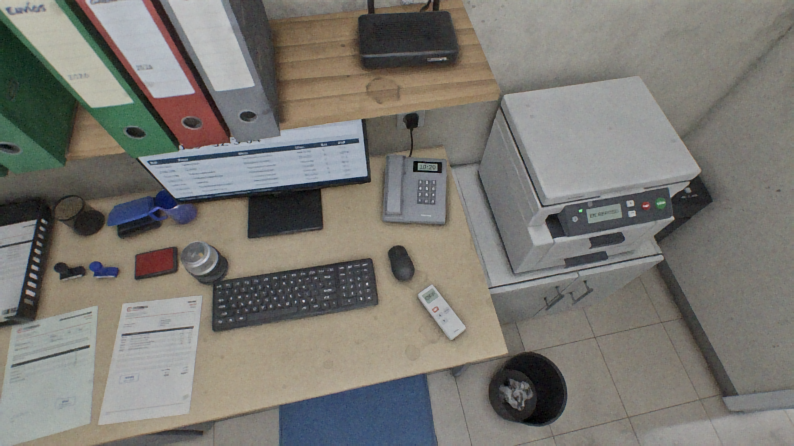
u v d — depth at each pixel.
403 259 1.155
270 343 1.076
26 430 0.968
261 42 0.689
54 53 0.504
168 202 1.215
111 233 1.211
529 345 1.815
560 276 1.336
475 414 1.680
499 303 1.437
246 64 0.576
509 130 1.163
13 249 1.171
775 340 1.471
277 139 0.965
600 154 1.069
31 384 1.015
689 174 1.054
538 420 1.529
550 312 1.788
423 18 0.823
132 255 1.181
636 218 1.078
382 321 1.110
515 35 1.057
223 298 1.105
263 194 1.158
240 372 1.041
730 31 1.210
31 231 1.199
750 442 1.657
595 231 1.073
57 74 0.530
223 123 0.686
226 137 0.697
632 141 1.092
